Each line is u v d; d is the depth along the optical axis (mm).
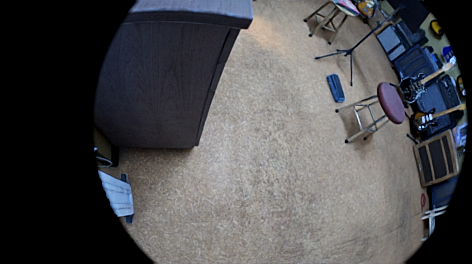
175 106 464
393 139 1829
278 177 1073
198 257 691
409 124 2215
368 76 2062
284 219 984
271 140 1146
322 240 1026
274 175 1066
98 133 457
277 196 1023
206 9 222
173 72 339
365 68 2109
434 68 1978
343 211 1181
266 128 1162
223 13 234
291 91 1373
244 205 921
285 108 1287
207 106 509
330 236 1061
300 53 1604
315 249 980
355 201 1263
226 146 1004
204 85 409
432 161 1748
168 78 351
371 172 1458
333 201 1177
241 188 952
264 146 1109
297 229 991
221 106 1079
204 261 695
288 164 1135
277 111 1248
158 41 251
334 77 1568
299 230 993
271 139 1148
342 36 2176
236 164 991
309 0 2242
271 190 1022
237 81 1194
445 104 1858
